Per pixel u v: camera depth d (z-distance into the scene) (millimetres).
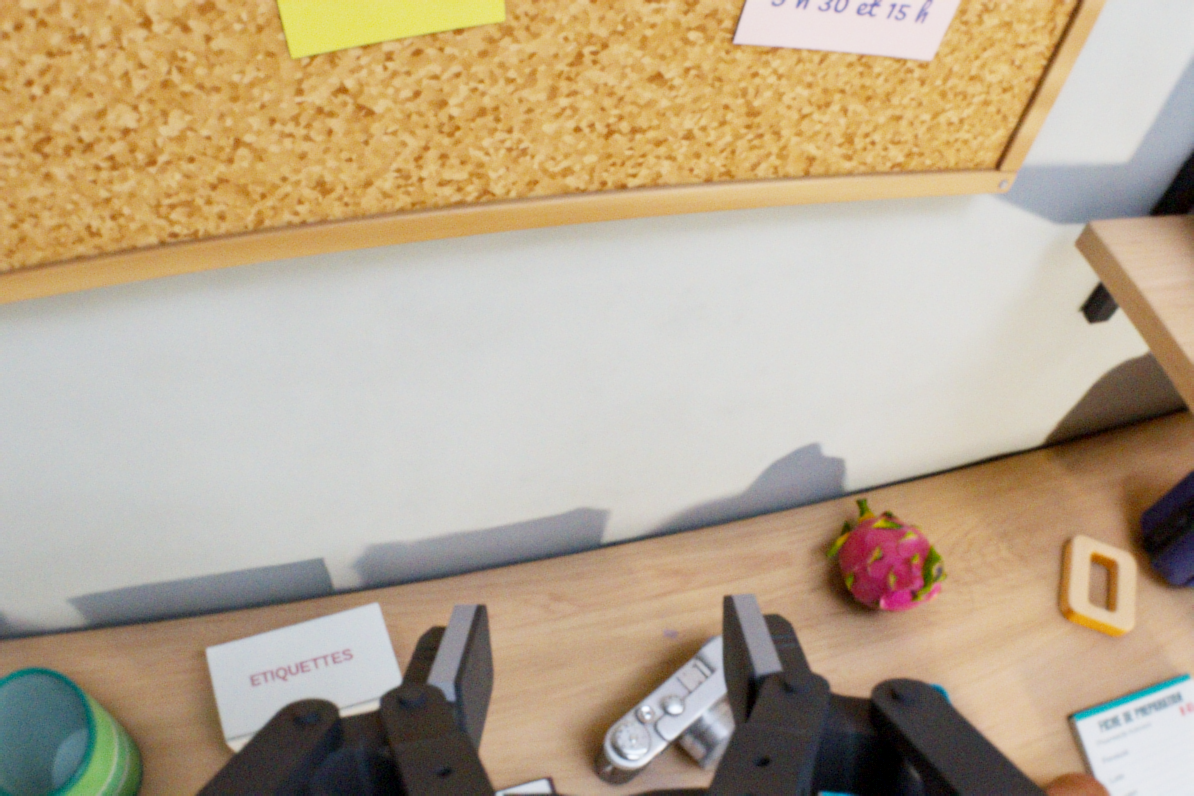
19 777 458
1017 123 403
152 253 321
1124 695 652
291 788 123
